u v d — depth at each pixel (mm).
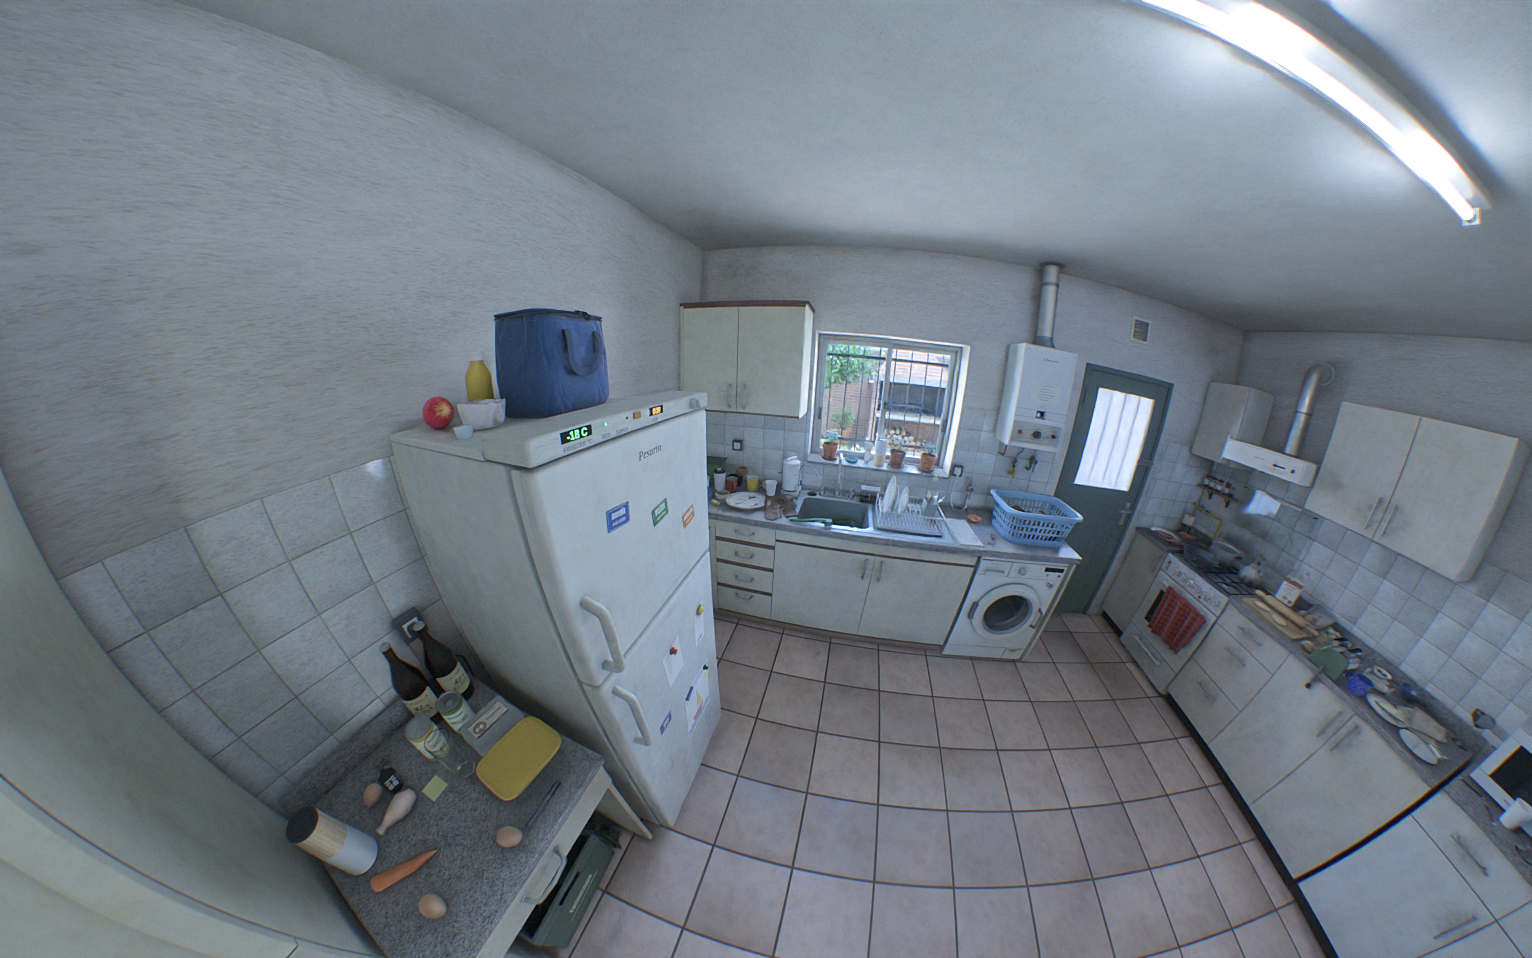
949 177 889
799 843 932
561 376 676
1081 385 1666
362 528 495
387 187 389
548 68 418
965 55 382
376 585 522
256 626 246
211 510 190
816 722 1510
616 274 1284
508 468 421
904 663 1878
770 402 1913
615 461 581
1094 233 938
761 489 2313
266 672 244
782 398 1888
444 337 654
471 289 694
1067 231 1009
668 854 854
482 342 772
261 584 269
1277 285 556
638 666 703
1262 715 554
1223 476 1354
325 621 389
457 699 564
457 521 508
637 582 688
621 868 769
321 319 354
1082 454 1792
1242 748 580
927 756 1275
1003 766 1147
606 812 877
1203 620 1052
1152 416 1554
